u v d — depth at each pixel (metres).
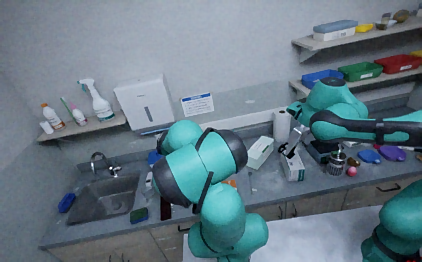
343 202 1.177
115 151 1.504
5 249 0.952
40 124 1.180
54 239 1.106
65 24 1.027
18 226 1.034
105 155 1.516
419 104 1.424
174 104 1.338
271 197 1.077
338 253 0.817
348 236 0.862
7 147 1.062
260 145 1.297
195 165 0.392
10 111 1.121
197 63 1.203
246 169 1.276
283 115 1.298
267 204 1.083
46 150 1.310
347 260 0.792
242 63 1.230
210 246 0.542
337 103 0.603
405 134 0.433
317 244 0.858
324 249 0.838
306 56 1.167
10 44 1.052
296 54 1.232
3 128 1.062
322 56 1.256
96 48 1.103
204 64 1.210
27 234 1.071
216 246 0.522
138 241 1.182
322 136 0.572
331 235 0.877
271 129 1.511
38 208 1.167
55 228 1.166
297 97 1.377
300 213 1.188
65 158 1.464
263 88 1.338
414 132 0.419
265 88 1.339
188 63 1.198
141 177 1.391
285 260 0.831
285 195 1.072
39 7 0.978
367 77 1.139
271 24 1.124
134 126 1.251
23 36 1.038
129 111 1.190
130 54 1.138
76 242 1.102
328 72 1.231
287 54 1.227
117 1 0.995
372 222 0.890
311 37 1.136
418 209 0.531
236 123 1.437
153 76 1.169
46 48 1.079
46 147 1.315
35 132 1.255
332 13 1.124
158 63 1.180
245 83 1.305
